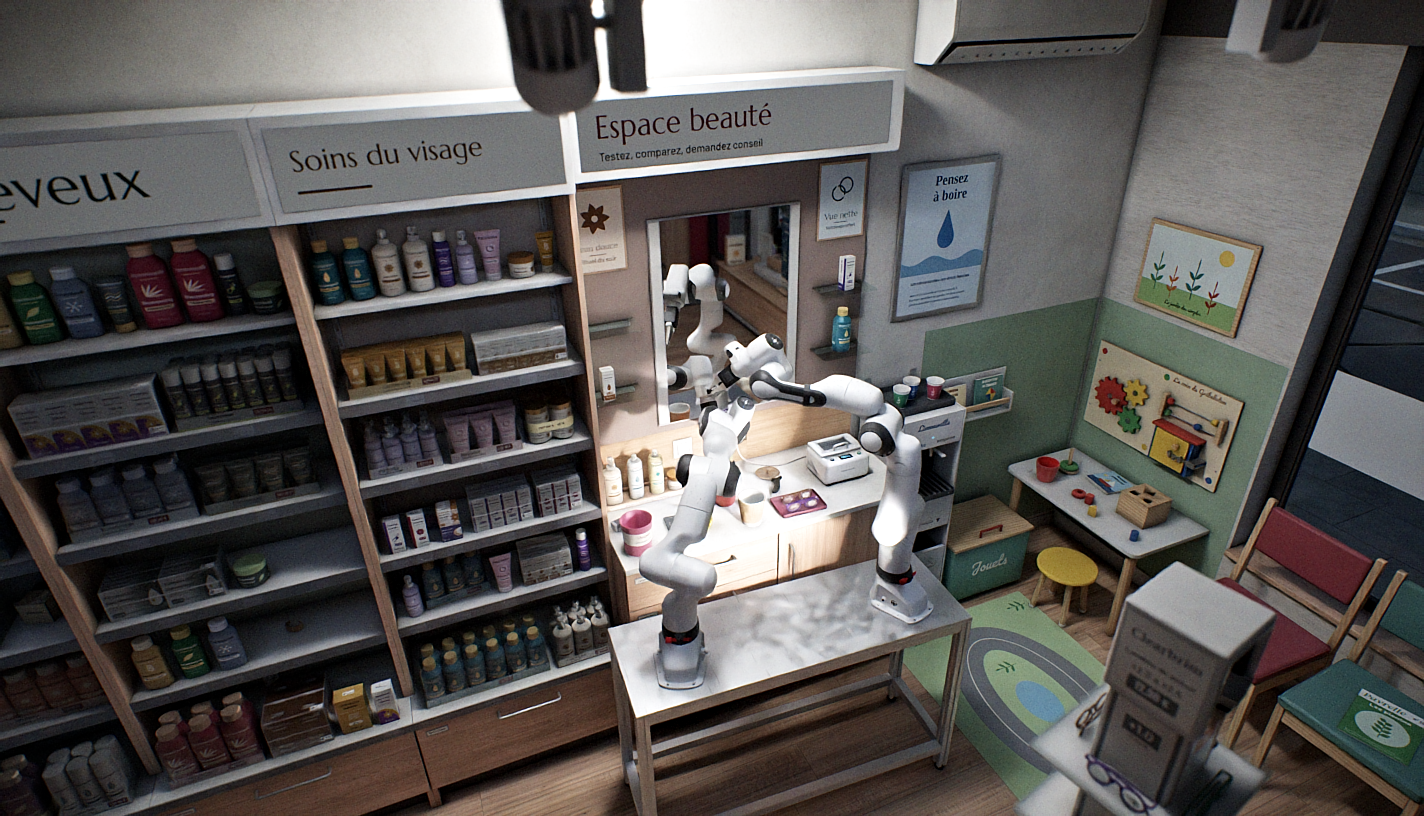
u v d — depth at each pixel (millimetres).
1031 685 3365
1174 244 3352
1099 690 1678
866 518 3073
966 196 3189
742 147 2525
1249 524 3396
